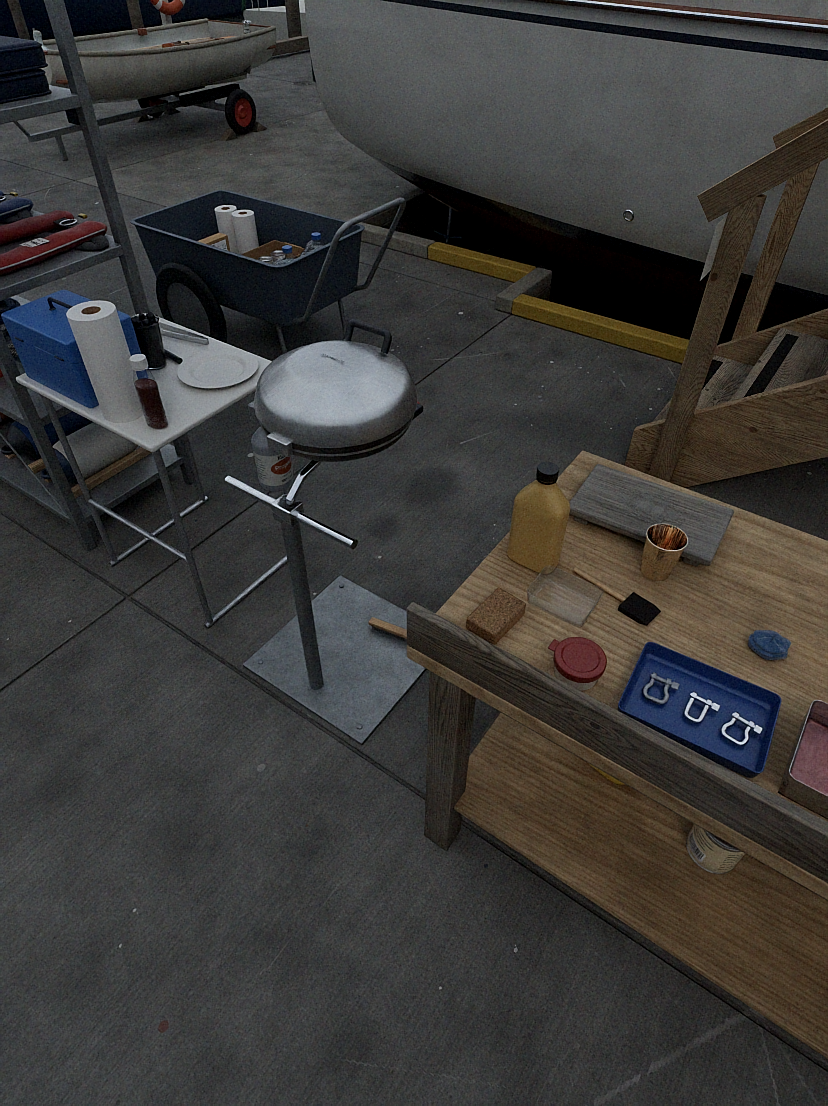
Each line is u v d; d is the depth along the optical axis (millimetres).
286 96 8193
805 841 887
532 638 1211
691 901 1440
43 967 1547
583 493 1443
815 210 2855
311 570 2453
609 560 1352
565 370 3475
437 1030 1460
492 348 3645
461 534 2588
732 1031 1457
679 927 1404
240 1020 1474
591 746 1046
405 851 1732
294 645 2193
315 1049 1436
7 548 2540
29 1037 1453
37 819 1795
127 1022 1471
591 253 3857
